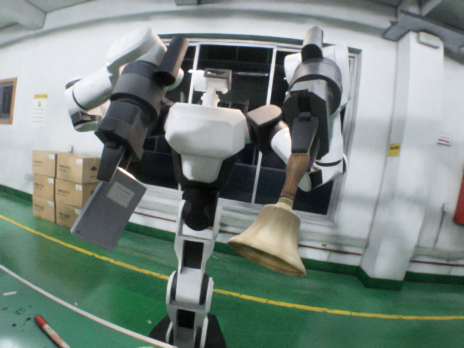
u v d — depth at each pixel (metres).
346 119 2.306
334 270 2.351
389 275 1.990
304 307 1.685
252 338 1.305
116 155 0.293
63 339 0.350
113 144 0.289
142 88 0.310
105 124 0.266
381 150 2.118
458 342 1.108
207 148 0.655
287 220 0.190
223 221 2.503
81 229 0.268
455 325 1.312
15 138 3.091
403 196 1.885
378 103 2.065
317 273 2.318
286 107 0.260
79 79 0.441
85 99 0.406
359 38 2.011
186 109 0.638
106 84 0.383
